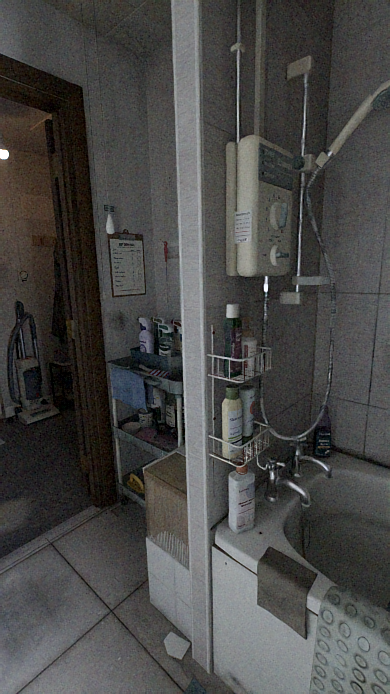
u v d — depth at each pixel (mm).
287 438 1074
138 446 1701
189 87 755
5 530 1760
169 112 1687
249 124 885
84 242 1604
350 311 1275
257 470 1169
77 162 1529
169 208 1803
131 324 1888
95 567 1525
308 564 871
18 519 1837
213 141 793
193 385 917
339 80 1164
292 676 879
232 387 875
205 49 737
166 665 1137
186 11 726
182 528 1136
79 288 1631
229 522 996
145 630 1250
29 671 1130
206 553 1007
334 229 1261
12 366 2979
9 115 2321
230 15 780
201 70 735
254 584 913
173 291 1893
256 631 940
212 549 1005
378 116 1108
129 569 1510
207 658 1099
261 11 835
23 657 1172
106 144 1635
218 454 979
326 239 1287
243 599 953
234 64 812
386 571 1234
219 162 818
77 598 1381
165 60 1646
